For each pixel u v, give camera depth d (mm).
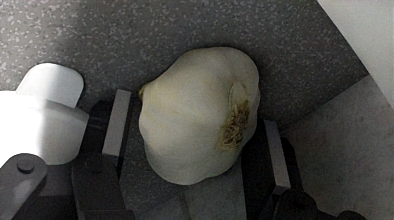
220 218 224
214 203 230
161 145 139
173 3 146
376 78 67
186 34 157
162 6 146
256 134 167
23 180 115
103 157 130
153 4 145
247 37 165
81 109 171
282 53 176
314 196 200
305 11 162
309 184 205
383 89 66
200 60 142
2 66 146
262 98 193
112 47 153
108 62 158
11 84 153
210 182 238
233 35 163
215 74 139
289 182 142
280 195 142
